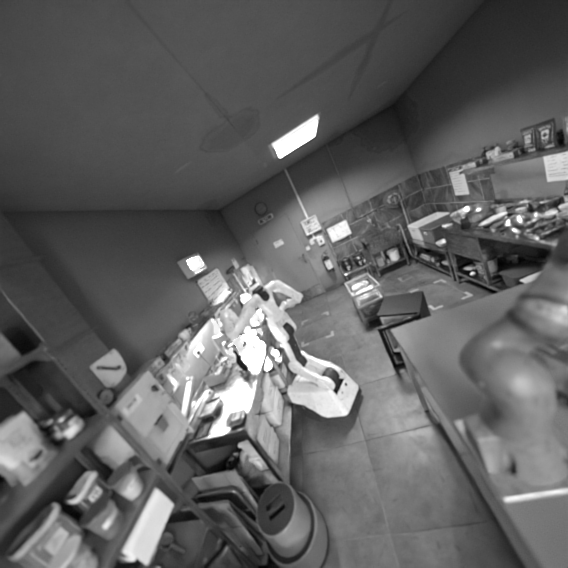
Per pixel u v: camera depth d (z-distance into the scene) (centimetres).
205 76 116.7
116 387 122.3
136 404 118.6
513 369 57.6
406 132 387.2
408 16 154.7
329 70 174.1
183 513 147.6
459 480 133.7
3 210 128.5
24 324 99.2
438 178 358.6
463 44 219.6
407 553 117.7
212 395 197.7
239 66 122.3
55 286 114.9
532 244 169.7
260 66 130.8
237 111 164.4
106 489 107.4
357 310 343.9
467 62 224.9
